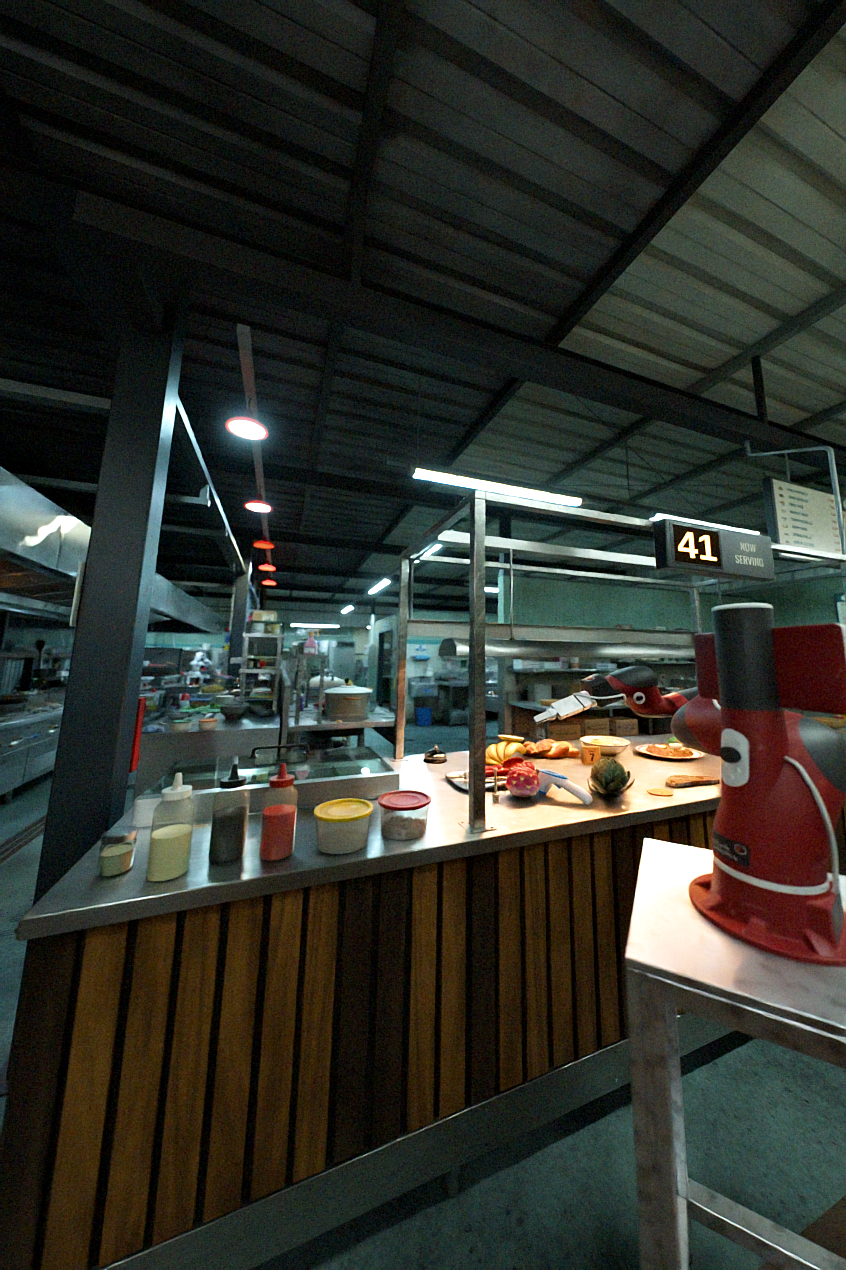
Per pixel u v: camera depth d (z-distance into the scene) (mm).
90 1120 585
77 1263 561
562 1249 733
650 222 1500
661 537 1185
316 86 1201
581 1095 865
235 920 682
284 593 10605
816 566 1701
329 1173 683
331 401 2642
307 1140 676
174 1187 608
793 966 501
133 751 1302
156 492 1342
